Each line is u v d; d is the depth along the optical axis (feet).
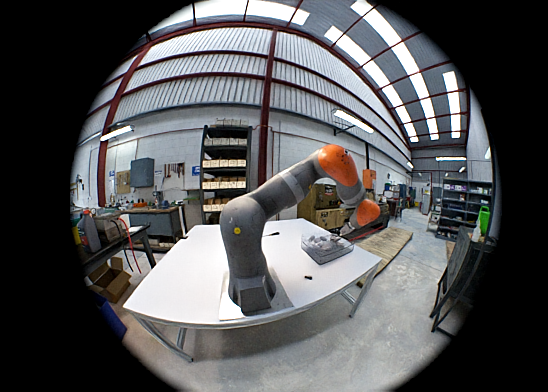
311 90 8.831
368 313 2.323
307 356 1.376
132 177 3.993
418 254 4.418
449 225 4.523
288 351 1.555
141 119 3.812
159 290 0.915
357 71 11.195
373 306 2.527
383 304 2.438
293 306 1.248
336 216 6.486
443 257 2.937
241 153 6.005
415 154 23.018
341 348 1.431
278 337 1.992
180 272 1.510
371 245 6.513
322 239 2.826
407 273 3.408
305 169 1.365
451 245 3.247
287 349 1.616
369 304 2.673
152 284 0.936
